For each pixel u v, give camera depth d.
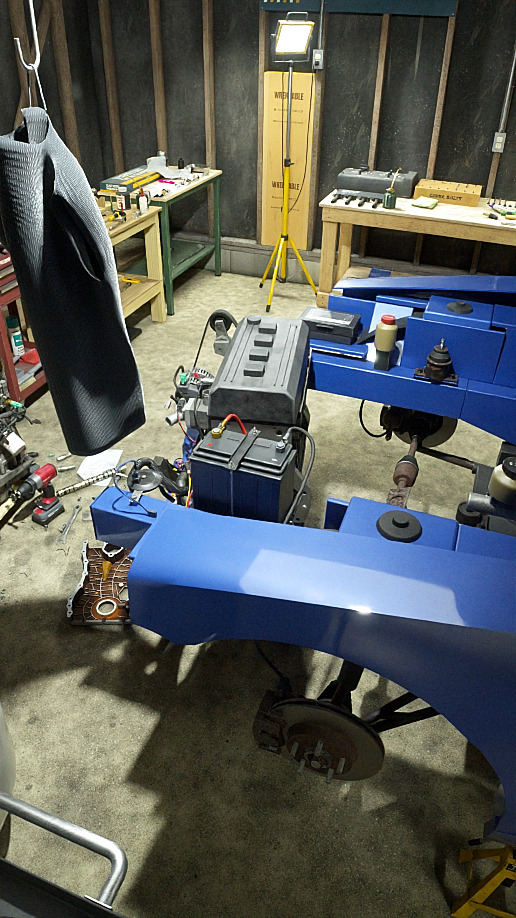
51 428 3.212
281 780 1.775
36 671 2.052
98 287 1.332
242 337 1.959
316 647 1.060
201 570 1.131
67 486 2.836
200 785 1.760
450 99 3.904
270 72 4.108
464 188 3.931
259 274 4.972
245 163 4.600
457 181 4.164
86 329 1.374
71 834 0.840
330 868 1.586
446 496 2.821
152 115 4.633
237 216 4.856
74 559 2.470
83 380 1.420
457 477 2.935
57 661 2.086
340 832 1.660
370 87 4.026
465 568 1.047
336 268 4.722
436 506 2.764
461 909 1.481
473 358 2.086
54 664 2.076
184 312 4.414
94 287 1.340
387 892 1.539
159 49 4.303
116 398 1.503
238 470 1.496
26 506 2.720
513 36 3.594
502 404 2.068
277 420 1.754
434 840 1.643
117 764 1.804
